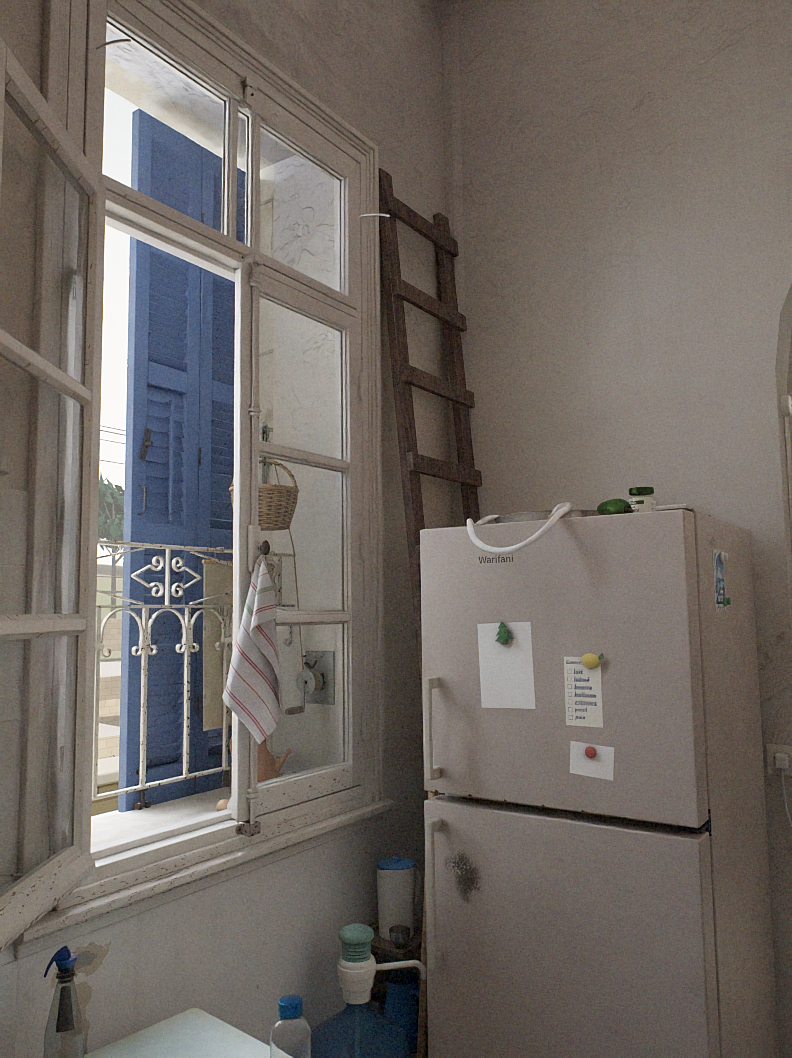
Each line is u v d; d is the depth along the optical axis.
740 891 1.992
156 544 2.253
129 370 2.468
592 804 1.868
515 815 1.975
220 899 2.003
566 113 2.894
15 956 1.560
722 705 1.967
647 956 1.773
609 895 1.830
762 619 2.406
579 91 2.871
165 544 2.511
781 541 2.392
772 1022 2.187
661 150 2.686
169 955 1.867
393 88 2.904
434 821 2.064
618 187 2.762
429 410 2.968
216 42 2.165
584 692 1.898
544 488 2.837
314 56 2.523
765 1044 2.103
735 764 2.036
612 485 2.697
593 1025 1.829
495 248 3.021
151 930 1.831
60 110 1.751
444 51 3.220
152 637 2.455
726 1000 1.821
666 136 2.679
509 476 2.918
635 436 2.665
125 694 2.367
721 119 2.581
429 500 2.928
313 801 2.291
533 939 1.925
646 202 2.702
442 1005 2.050
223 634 2.453
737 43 2.570
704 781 1.791
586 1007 1.842
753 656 2.294
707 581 1.927
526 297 2.932
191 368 2.645
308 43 2.503
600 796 1.859
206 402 2.689
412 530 2.568
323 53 2.558
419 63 3.062
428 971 2.080
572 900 1.878
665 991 1.747
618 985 1.804
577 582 1.928
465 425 2.963
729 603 2.031
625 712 1.840
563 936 1.884
